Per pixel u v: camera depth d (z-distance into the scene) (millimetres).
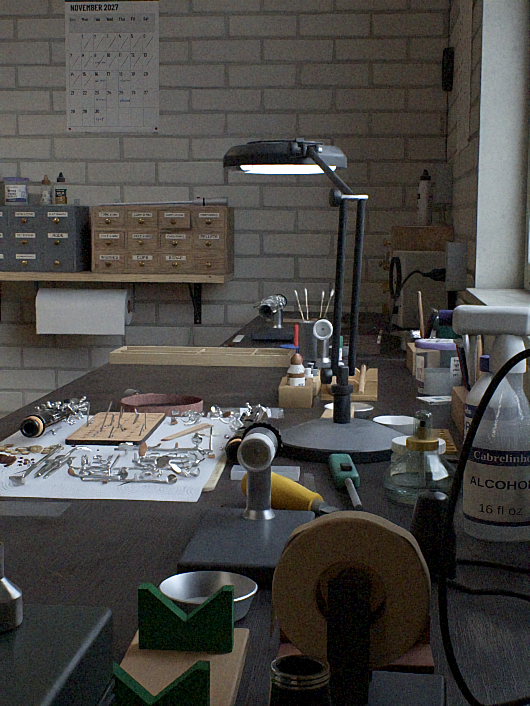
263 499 1001
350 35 3442
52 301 3427
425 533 886
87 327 3422
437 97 3439
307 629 638
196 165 3536
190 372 2094
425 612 625
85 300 3418
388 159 3478
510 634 776
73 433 1428
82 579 889
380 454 1325
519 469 984
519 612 820
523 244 2320
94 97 3540
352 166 3489
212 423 1542
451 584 872
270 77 3482
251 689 683
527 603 839
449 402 1747
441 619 640
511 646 754
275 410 1673
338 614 625
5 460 1283
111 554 956
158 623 712
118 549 970
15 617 456
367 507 1117
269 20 3460
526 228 2300
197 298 3581
